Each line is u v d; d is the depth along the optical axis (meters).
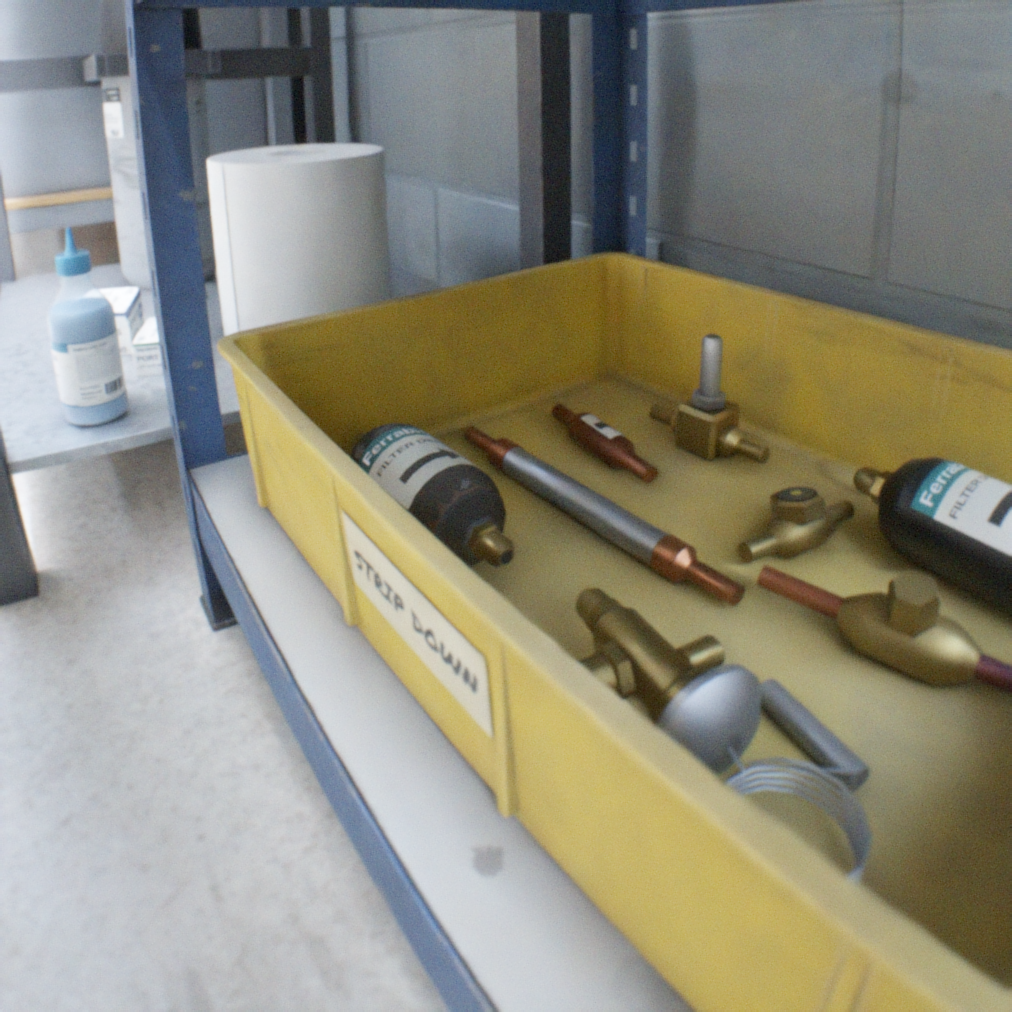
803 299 0.492
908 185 0.495
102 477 0.696
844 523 0.404
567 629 0.335
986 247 0.452
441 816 0.241
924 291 0.495
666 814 0.161
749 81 0.600
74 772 0.362
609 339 0.640
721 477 0.465
